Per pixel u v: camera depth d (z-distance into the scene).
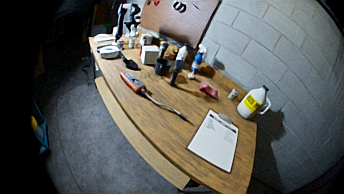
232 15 0.635
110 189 0.498
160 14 0.923
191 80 0.774
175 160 0.315
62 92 0.706
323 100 0.397
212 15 0.716
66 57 1.100
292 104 0.643
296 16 0.312
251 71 0.770
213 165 0.347
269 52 0.620
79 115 0.793
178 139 0.383
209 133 0.462
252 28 0.607
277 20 0.451
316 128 0.496
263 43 0.616
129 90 0.452
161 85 0.585
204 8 0.691
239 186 0.300
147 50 0.617
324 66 0.307
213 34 0.801
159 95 0.519
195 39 0.880
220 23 0.721
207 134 0.453
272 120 0.807
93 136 0.780
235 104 0.786
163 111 0.455
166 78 0.660
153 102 0.467
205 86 0.725
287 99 0.662
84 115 0.850
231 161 0.384
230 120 0.578
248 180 0.330
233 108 0.727
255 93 0.609
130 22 0.551
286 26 0.428
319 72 0.371
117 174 0.669
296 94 0.594
